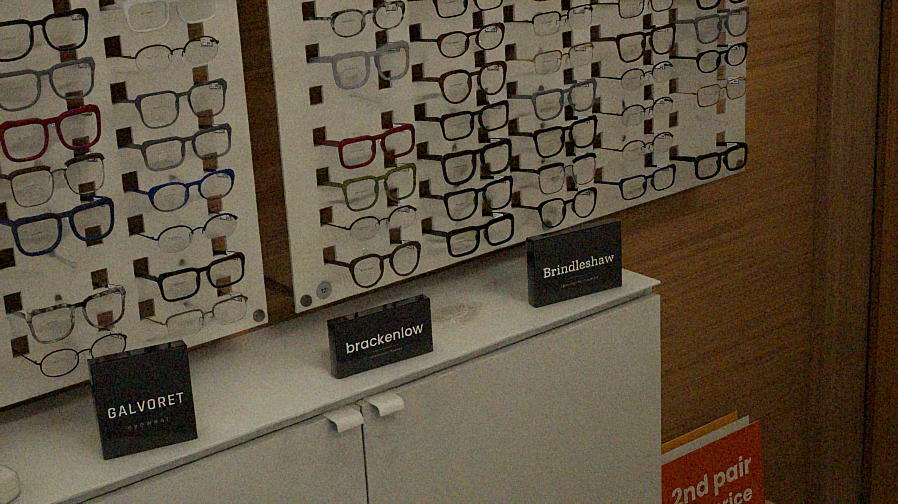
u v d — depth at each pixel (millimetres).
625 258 2842
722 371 3103
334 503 2135
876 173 3211
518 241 2493
